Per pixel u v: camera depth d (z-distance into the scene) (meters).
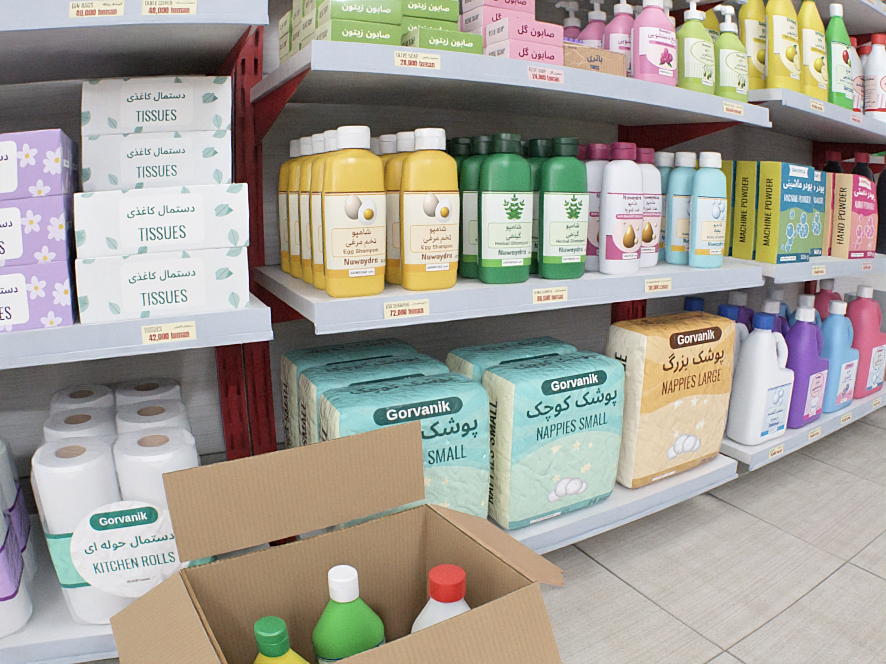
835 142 1.721
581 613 0.964
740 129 1.600
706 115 1.059
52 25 0.511
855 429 1.663
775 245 1.153
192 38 0.690
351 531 0.750
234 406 1.071
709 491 1.364
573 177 0.877
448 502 0.881
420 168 0.769
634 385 1.048
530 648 0.598
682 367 1.071
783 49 1.077
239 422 1.081
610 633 0.907
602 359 1.006
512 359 1.038
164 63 0.819
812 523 1.177
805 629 0.850
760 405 1.232
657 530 1.213
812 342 1.304
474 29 0.857
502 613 0.598
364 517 0.824
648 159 1.020
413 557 0.813
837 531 1.131
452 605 0.659
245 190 0.665
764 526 1.190
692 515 1.263
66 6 0.518
